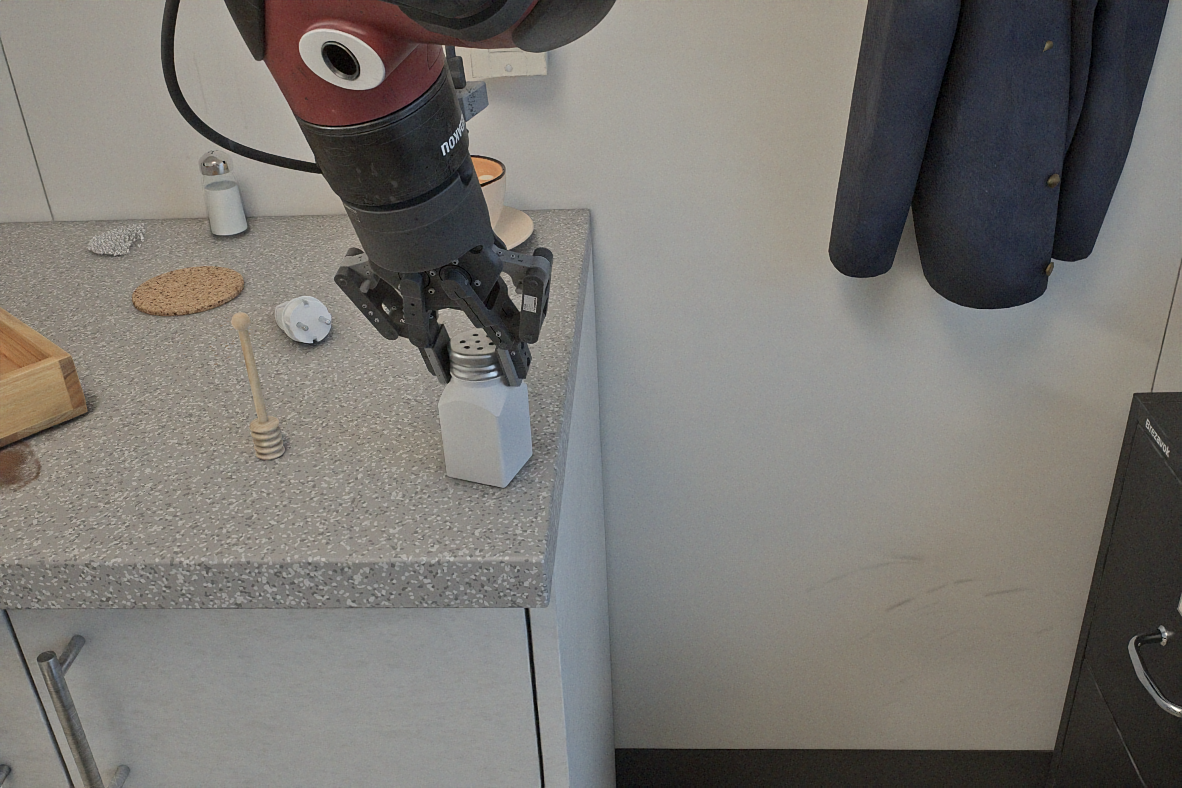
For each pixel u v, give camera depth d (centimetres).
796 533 140.8
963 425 132.1
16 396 81.6
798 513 139.3
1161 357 126.6
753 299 125.3
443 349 73.2
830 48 111.6
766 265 123.3
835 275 123.5
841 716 155.8
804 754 159.3
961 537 140.0
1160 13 105.6
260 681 80.2
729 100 114.6
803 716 156.1
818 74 112.9
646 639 150.5
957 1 96.7
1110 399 129.5
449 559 69.1
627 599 147.3
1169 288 122.5
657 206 120.5
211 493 76.3
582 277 106.4
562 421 82.8
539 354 91.8
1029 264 109.8
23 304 104.8
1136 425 121.1
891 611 146.3
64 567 70.6
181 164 120.6
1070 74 103.3
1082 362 127.4
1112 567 127.8
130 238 116.8
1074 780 140.6
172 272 108.4
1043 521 138.3
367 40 49.2
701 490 138.3
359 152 56.3
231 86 116.2
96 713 82.5
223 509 74.6
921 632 147.8
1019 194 105.5
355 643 78.0
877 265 113.3
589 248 118.2
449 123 58.1
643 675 153.7
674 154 117.6
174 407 86.8
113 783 83.5
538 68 109.2
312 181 120.8
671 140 116.9
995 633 147.3
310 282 106.4
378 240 61.5
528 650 77.8
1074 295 123.4
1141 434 119.6
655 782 163.4
